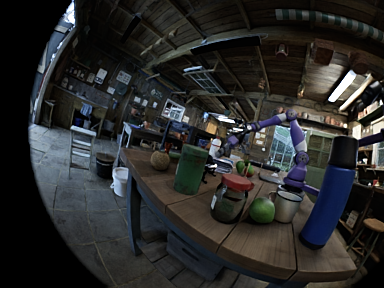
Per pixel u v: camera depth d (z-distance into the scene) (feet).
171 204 0.713
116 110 7.959
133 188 1.259
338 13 1.659
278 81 8.771
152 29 4.691
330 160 0.611
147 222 2.232
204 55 7.721
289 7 2.597
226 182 0.759
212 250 0.456
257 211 0.698
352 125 6.574
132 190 1.240
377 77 2.468
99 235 0.735
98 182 2.302
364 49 1.841
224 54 7.202
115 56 6.220
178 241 1.161
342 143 0.548
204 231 0.542
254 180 2.299
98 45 4.019
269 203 0.738
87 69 4.123
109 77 6.442
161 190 0.847
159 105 12.653
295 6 2.433
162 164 1.220
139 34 5.169
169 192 0.875
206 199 1.001
